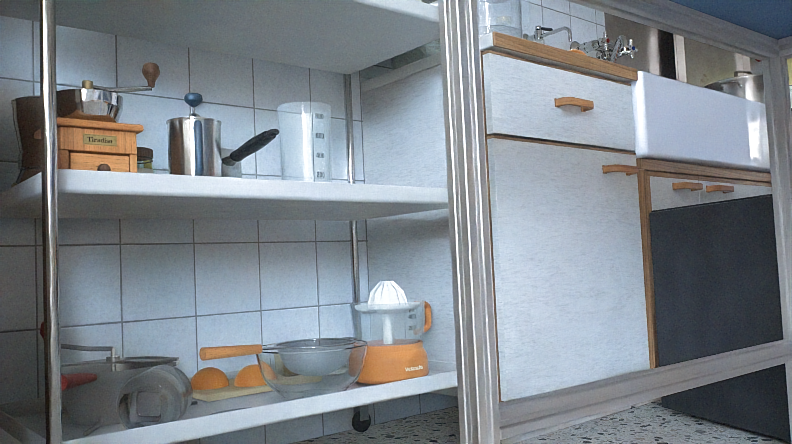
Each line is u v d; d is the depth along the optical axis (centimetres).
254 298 153.8
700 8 111.5
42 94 87.1
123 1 117.7
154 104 142.7
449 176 80.3
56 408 85.0
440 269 154.5
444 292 153.5
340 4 123.6
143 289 138.5
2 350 122.0
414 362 133.7
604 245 165.0
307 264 163.2
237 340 150.5
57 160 87.8
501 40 143.8
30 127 114.0
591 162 164.2
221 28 132.8
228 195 104.0
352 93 175.3
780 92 129.3
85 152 98.4
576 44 235.1
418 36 142.8
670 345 167.5
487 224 79.6
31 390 124.4
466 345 79.0
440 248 154.5
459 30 79.2
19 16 122.0
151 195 97.0
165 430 95.2
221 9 123.3
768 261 138.8
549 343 149.5
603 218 165.6
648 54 267.1
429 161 157.4
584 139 163.1
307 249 163.5
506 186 144.4
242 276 152.4
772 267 137.9
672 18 107.3
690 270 160.2
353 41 144.1
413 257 161.4
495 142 143.3
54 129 87.4
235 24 131.1
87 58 134.9
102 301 133.4
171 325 141.5
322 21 131.6
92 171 91.7
